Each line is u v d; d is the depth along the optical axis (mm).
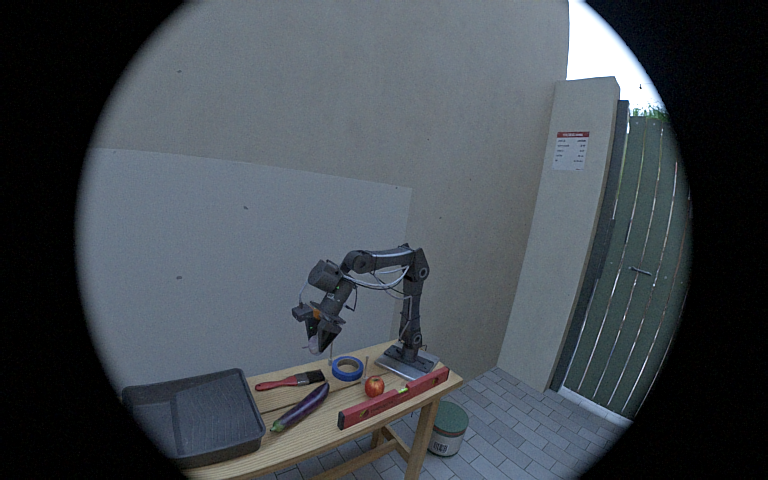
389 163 1052
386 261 819
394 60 962
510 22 1310
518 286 1971
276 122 779
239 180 755
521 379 1920
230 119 705
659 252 1364
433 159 1187
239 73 688
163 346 714
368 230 1062
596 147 1543
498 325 1937
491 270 1694
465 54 1164
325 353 1069
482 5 1163
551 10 1549
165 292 695
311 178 881
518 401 1695
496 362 2082
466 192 1373
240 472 517
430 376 901
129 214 608
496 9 1226
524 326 1924
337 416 740
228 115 699
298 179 856
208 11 595
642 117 1402
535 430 1441
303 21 747
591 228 1581
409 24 961
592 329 1665
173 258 693
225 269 783
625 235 1487
